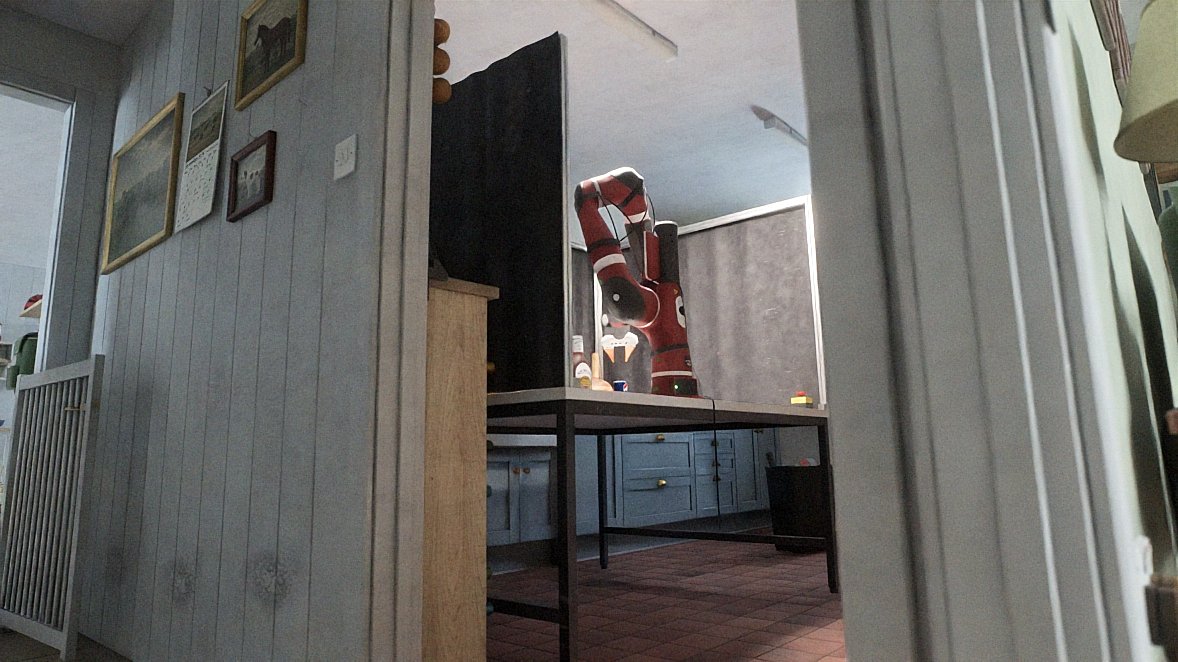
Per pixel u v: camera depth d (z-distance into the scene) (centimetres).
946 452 56.9
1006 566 52.2
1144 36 90.8
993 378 54.2
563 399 183.1
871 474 73.5
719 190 536.5
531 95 201.2
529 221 195.2
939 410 57.7
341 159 158.4
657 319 241.8
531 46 203.8
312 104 174.1
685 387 233.9
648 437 460.1
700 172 501.4
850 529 74.3
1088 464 51.3
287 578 155.0
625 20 313.9
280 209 179.0
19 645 235.8
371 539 135.1
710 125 429.3
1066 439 51.7
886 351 74.1
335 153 161.2
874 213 76.7
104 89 301.0
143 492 222.1
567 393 181.8
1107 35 144.4
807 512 420.9
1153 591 62.0
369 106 151.5
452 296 170.5
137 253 250.9
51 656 221.3
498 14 316.4
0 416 617.0
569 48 344.5
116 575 230.2
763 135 444.0
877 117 79.3
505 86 209.2
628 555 426.8
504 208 203.0
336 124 164.4
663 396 214.9
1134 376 97.7
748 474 550.3
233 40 216.3
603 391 193.1
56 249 280.9
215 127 214.6
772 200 559.8
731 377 349.7
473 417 170.5
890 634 70.4
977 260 56.0
